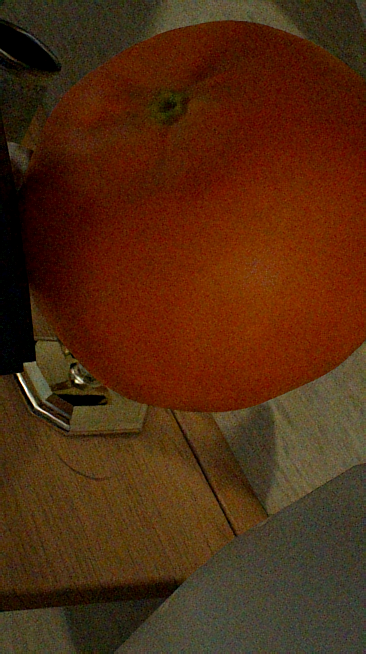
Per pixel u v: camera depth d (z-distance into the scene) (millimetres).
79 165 126
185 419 722
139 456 651
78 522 564
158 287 120
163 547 594
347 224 120
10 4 1127
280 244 118
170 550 596
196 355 124
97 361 132
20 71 744
